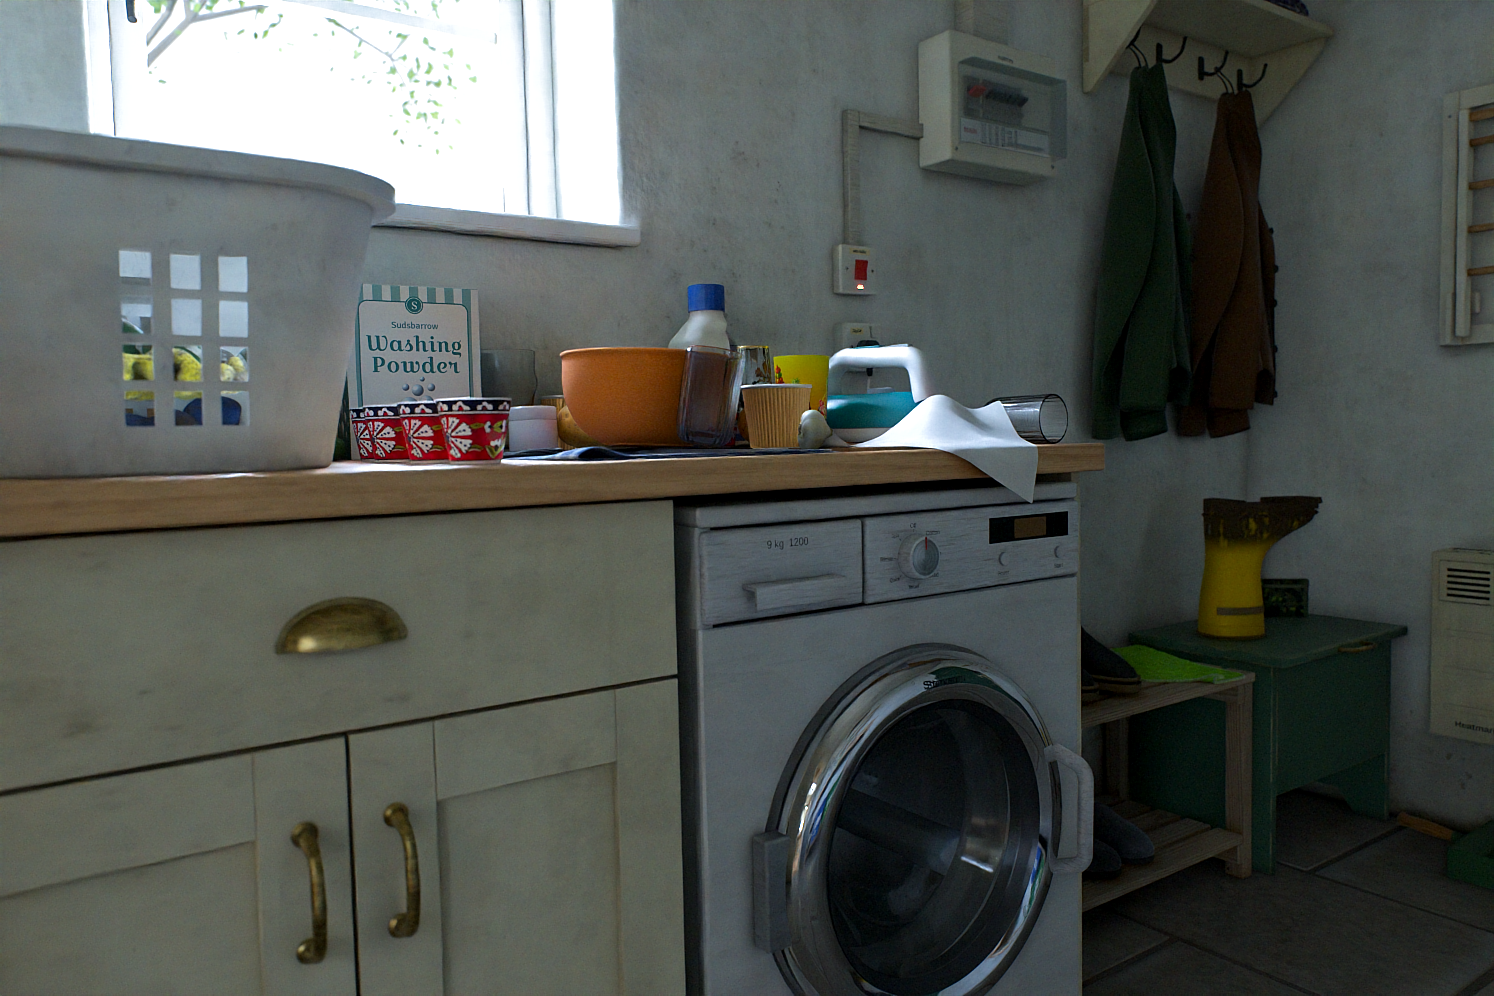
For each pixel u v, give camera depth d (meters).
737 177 1.801
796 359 1.484
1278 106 2.623
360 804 0.885
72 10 1.254
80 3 1.259
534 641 0.969
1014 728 1.298
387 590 0.892
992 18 2.068
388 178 1.706
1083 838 1.309
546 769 0.981
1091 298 2.351
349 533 0.872
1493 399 2.279
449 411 0.984
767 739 1.132
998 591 1.332
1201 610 2.349
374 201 0.929
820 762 1.131
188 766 0.810
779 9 1.839
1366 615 2.514
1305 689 2.228
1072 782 1.429
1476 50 2.271
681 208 1.740
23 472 0.823
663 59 1.711
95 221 0.793
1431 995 1.712
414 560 0.904
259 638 0.836
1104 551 2.409
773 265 1.851
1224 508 2.294
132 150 0.784
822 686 1.173
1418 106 2.368
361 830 0.886
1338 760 2.319
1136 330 2.235
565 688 0.989
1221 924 1.970
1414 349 2.400
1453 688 2.274
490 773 0.950
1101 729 2.425
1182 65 2.477
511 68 1.817
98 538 0.771
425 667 0.912
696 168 1.754
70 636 0.763
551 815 0.994
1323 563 2.590
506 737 0.957
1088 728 2.398
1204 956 1.853
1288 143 2.608
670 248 1.731
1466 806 2.361
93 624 0.771
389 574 0.892
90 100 1.273
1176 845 2.104
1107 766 2.412
